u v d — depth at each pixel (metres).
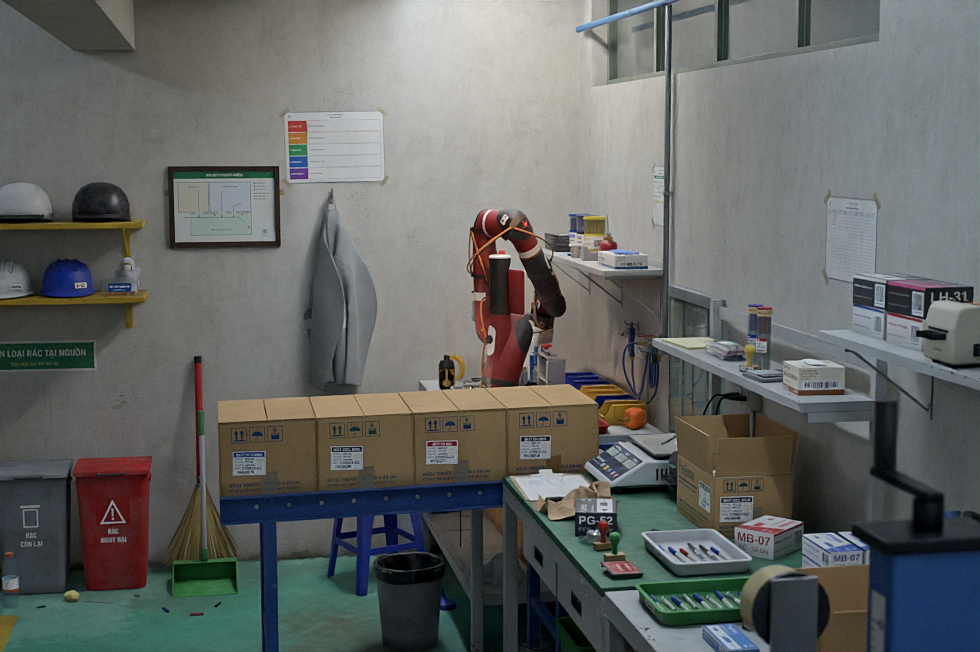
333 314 6.267
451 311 6.518
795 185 4.113
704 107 4.858
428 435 4.638
